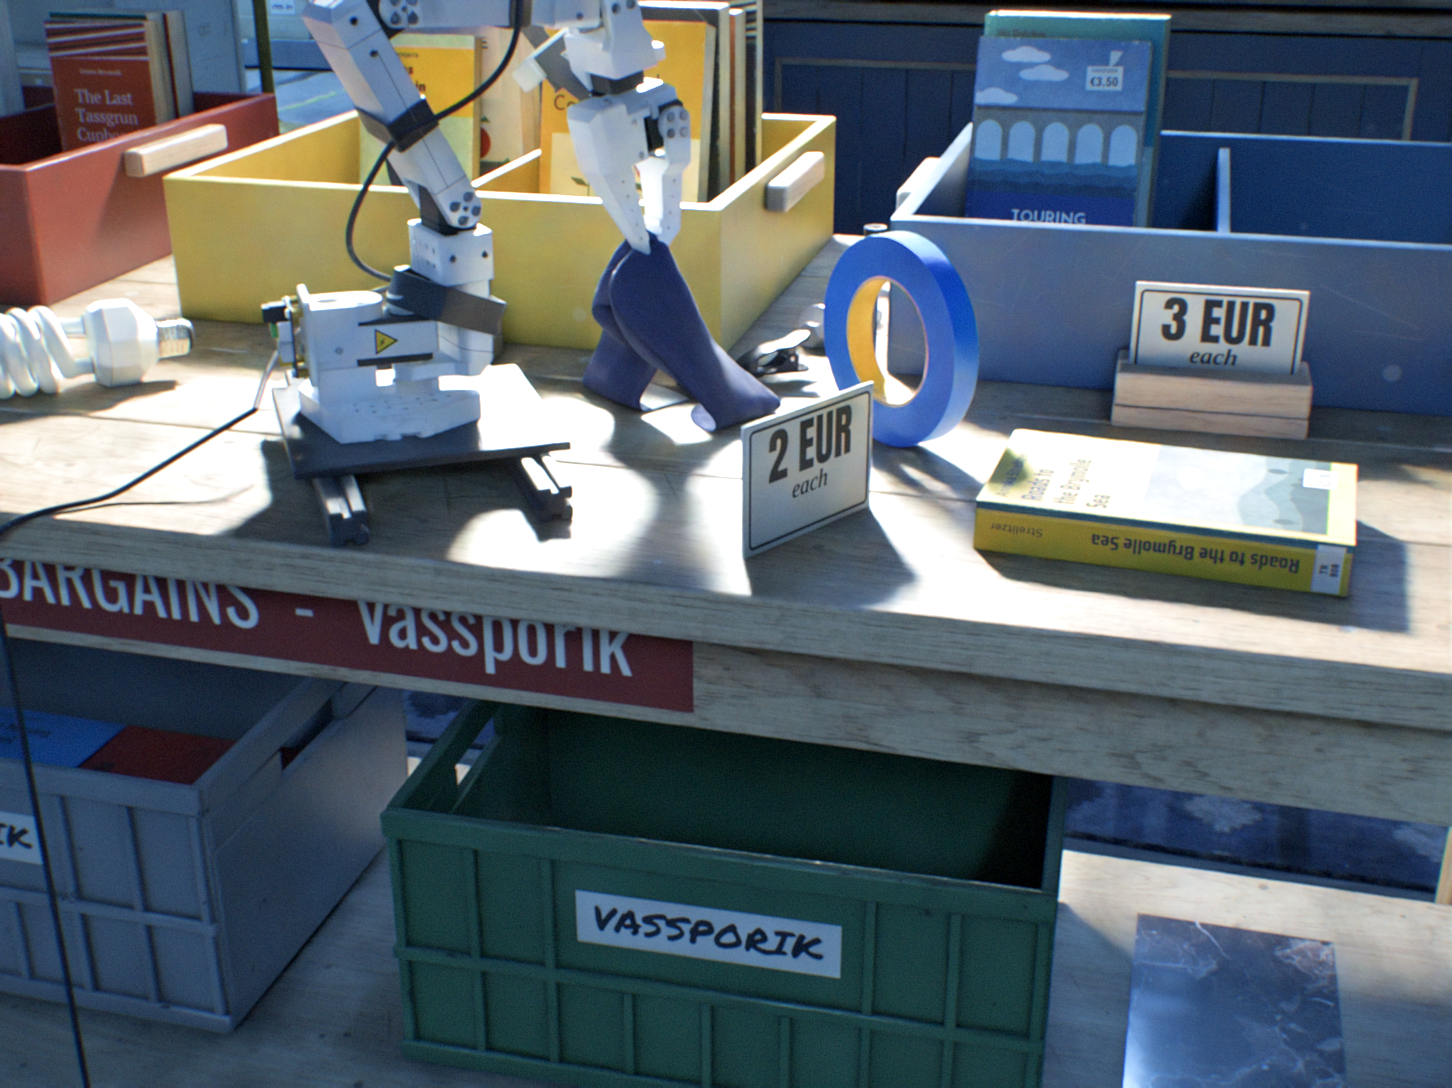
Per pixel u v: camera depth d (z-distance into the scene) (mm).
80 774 1330
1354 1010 1438
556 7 980
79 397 1161
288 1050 1395
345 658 1030
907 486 1005
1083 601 858
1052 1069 1372
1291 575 865
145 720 1747
